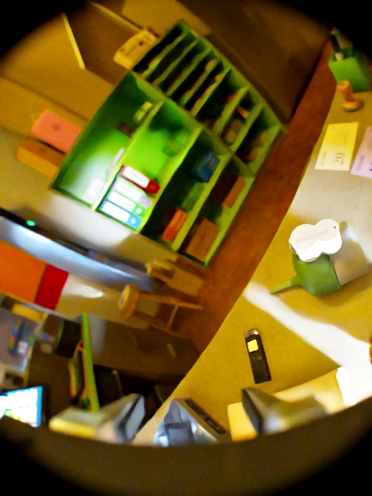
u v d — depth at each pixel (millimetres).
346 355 188
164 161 1742
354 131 279
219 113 1617
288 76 1599
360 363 169
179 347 1487
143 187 1429
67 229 1879
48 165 1106
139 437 378
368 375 154
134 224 1480
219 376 320
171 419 292
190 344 1626
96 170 1533
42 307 1687
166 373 1110
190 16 1057
